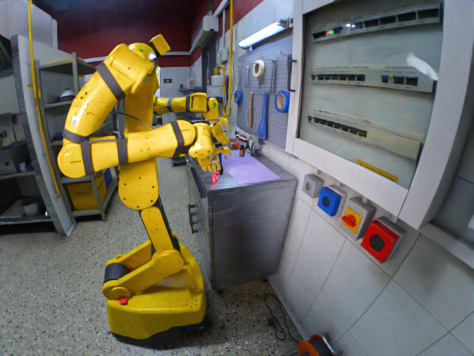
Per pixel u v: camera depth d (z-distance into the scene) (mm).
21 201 1820
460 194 298
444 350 264
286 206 1064
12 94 1491
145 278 855
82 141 384
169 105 1002
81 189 1815
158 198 782
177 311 810
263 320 1080
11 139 1667
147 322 794
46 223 1801
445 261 324
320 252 865
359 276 627
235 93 1580
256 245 1119
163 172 3331
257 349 896
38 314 863
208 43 2403
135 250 980
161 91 4467
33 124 1250
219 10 1756
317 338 770
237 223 1003
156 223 799
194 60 3825
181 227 1997
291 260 1125
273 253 1204
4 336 633
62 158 362
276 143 1136
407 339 384
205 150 582
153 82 567
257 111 1317
